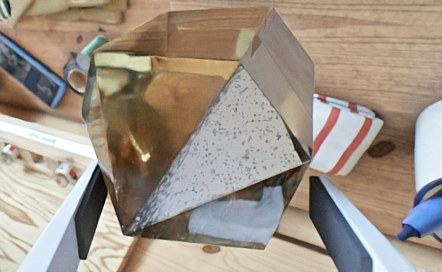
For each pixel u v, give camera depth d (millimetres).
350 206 85
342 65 279
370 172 307
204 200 94
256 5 296
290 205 373
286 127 100
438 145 226
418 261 315
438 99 254
